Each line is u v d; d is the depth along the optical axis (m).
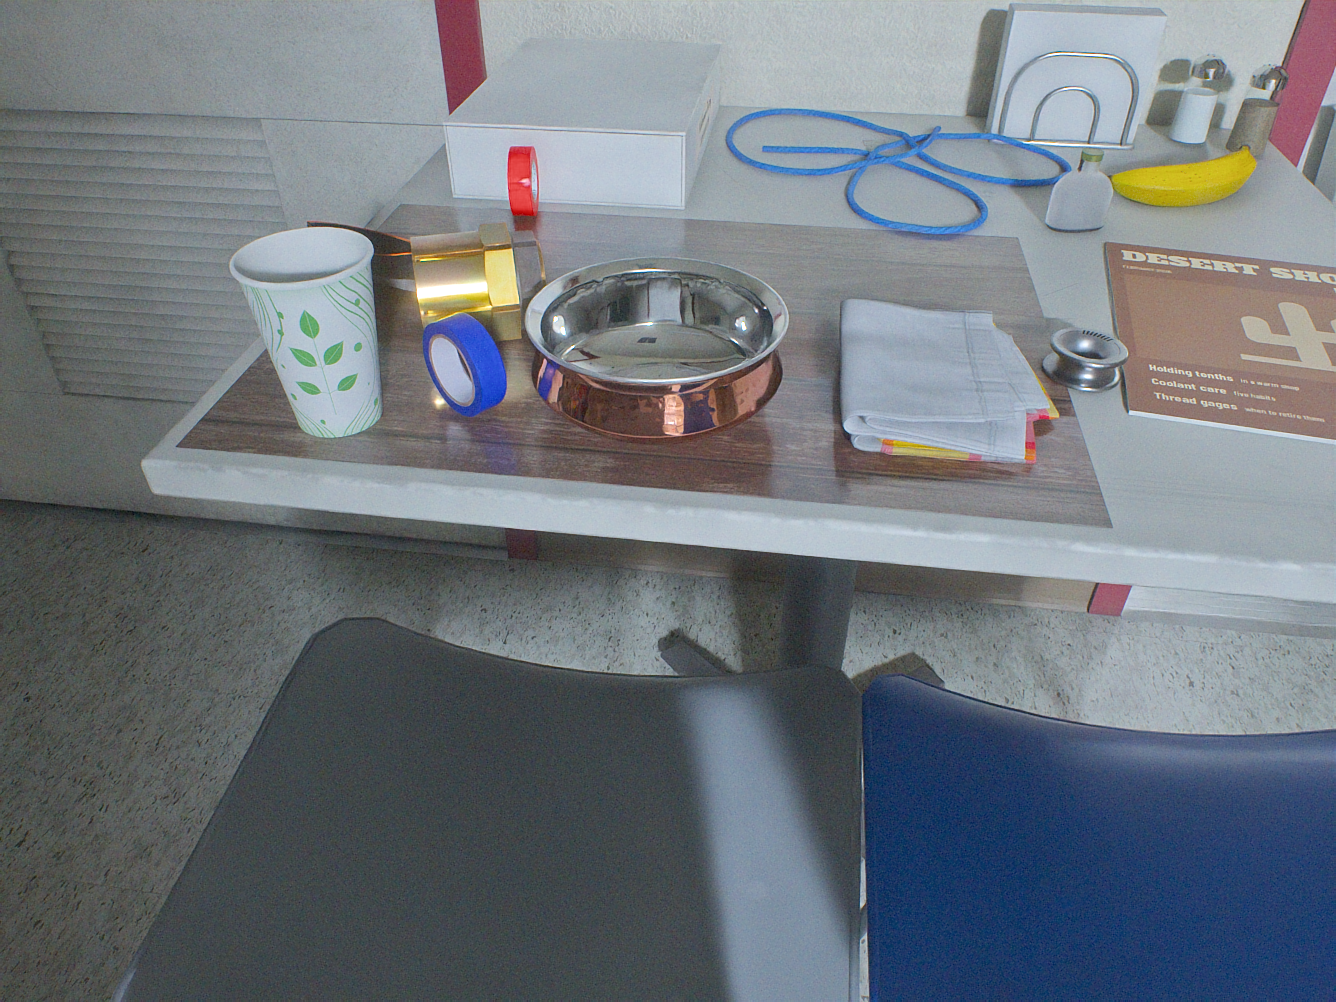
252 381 0.668
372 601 1.565
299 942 0.655
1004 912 0.669
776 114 1.122
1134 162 1.000
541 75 1.000
